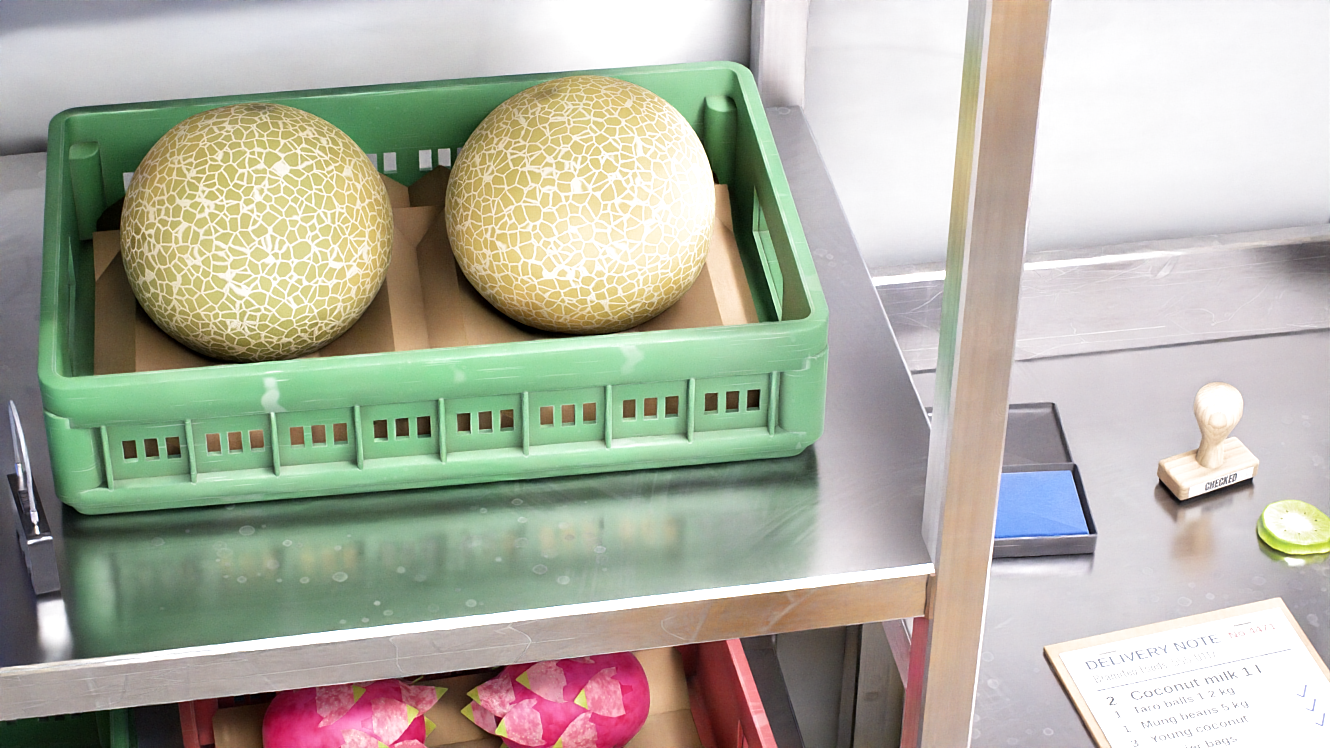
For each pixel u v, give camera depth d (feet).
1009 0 4.064
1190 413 6.264
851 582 4.714
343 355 5.023
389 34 5.716
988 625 5.724
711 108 5.386
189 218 4.762
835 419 5.032
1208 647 5.651
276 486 4.788
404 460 4.809
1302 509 5.966
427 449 4.815
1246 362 6.411
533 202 4.828
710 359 4.754
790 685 7.044
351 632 4.595
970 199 4.275
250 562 4.720
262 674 4.607
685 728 6.476
